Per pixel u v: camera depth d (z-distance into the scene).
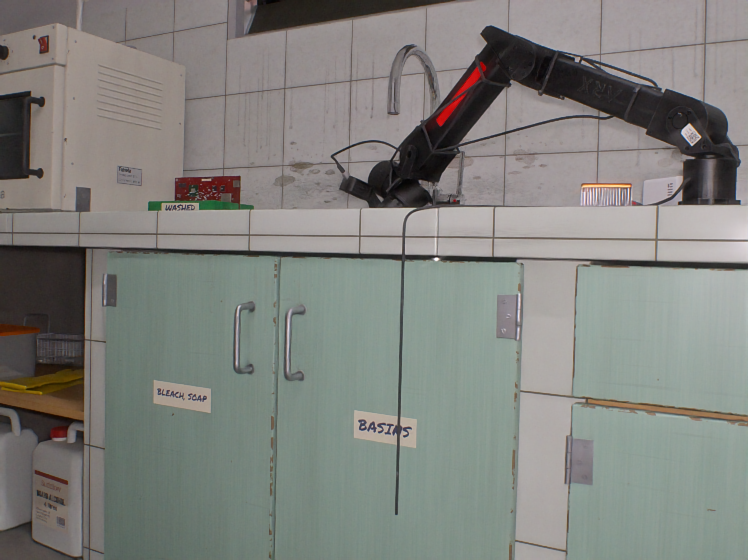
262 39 1.861
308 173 1.793
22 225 1.372
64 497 1.548
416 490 0.977
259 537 1.108
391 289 0.993
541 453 0.915
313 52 1.784
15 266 1.943
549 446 0.910
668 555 0.820
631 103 0.899
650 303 0.829
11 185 1.633
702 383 0.802
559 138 1.489
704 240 0.793
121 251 1.255
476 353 0.933
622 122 1.428
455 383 0.948
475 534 0.935
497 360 0.920
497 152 1.555
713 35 1.345
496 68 1.063
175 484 1.193
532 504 0.921
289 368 1.034
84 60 1.625
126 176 1.745
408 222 0.971
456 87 1.118
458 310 0.945
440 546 0.960
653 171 1.400
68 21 2.232
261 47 1.863
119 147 1.724
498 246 0.910
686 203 0.849
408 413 0.982
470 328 0.937
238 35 1.942
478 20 1.573
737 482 0.785
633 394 0.839
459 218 0.935
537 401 0.917
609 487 0.852
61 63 1.573
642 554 0.834
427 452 0.968
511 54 1.019
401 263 0.985
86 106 1.635
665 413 0.827
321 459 1.051
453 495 0.950
